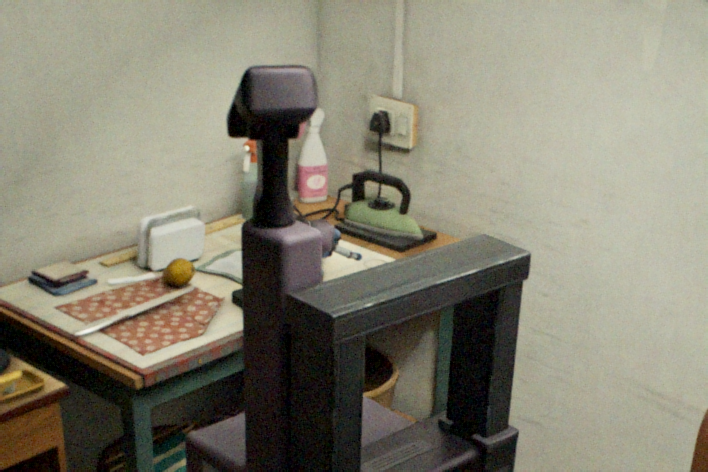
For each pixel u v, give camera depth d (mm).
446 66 3101
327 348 1775
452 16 3032
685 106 2728
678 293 2921
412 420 3583
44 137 2780
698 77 2682
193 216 2952
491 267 1935
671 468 3125
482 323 2034
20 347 2730
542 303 3191
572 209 3023
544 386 3291
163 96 3003
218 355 2601
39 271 2796
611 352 3110
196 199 3214
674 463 3114
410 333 3533
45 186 2832
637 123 2820
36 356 2701
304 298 1774
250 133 1726
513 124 3038
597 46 2810
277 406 1906
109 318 2623
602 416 3204
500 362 2062
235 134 1804
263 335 1869
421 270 1895
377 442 2119
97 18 2771
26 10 2624
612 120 2858
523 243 3157
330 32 3300
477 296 1940
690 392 3004
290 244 1768
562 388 3254
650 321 3001
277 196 1775
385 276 1865
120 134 2944
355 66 3290
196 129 3125
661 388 3054
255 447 1990
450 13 3032
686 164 2780
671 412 3061
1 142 2698
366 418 2212
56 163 2832
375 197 3422
